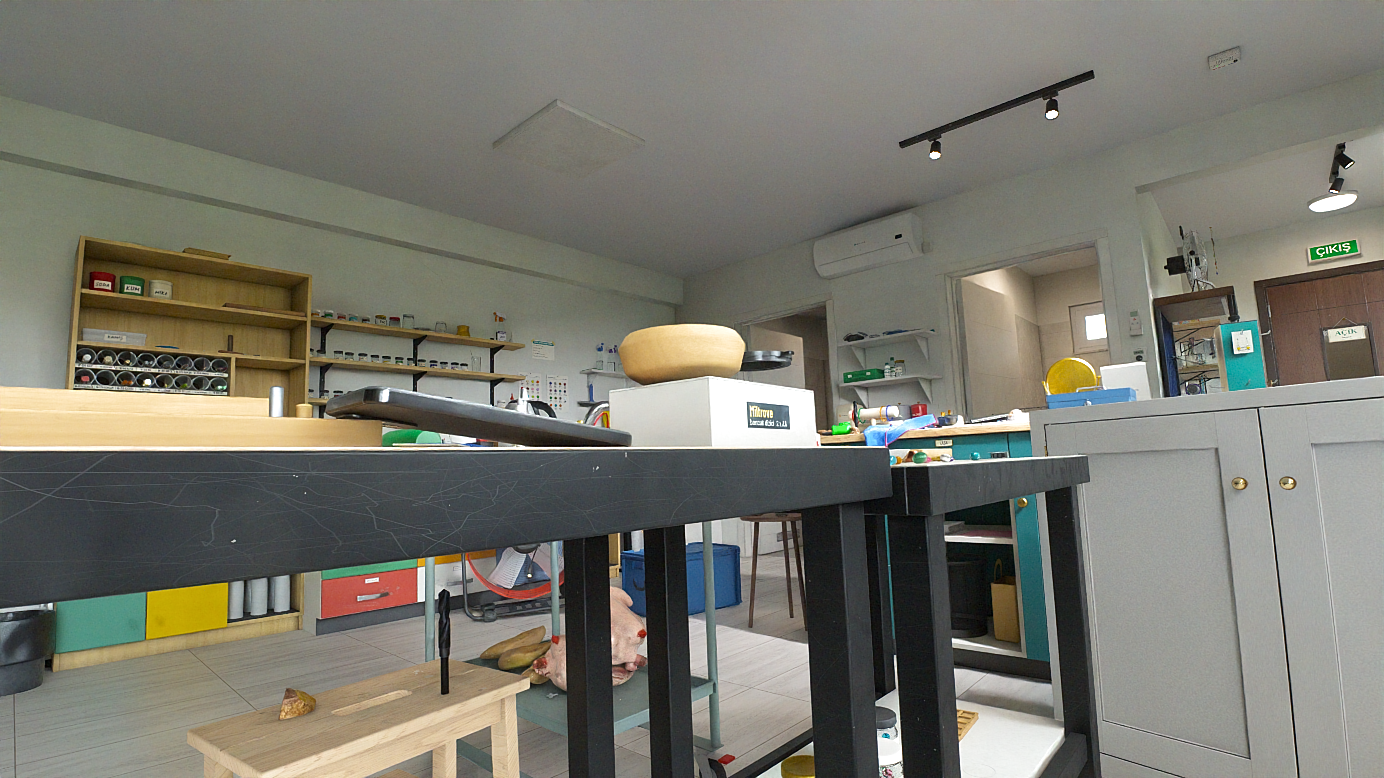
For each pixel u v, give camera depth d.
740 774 1.005
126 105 2.996
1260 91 3.247
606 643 0.848
